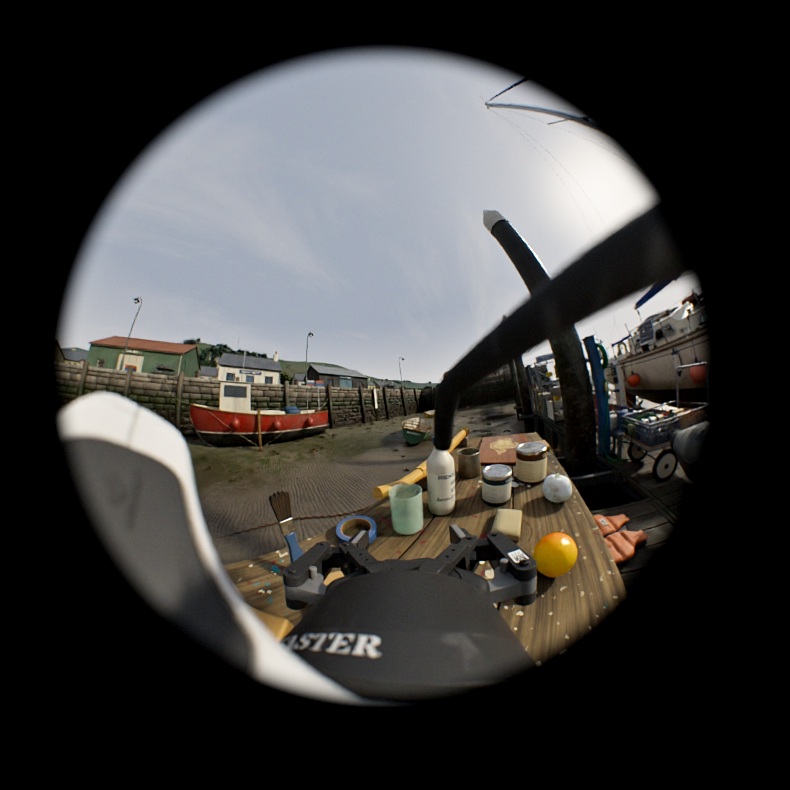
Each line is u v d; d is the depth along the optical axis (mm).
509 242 1522
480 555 59
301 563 50
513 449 606
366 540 107
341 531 271
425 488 491
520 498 280
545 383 5004
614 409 1453
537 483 299
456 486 463
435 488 346
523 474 343
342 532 282
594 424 826
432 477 358
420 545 231
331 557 72
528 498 264
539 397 4099
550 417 3084
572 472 909
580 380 986
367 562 56
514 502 276
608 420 754
